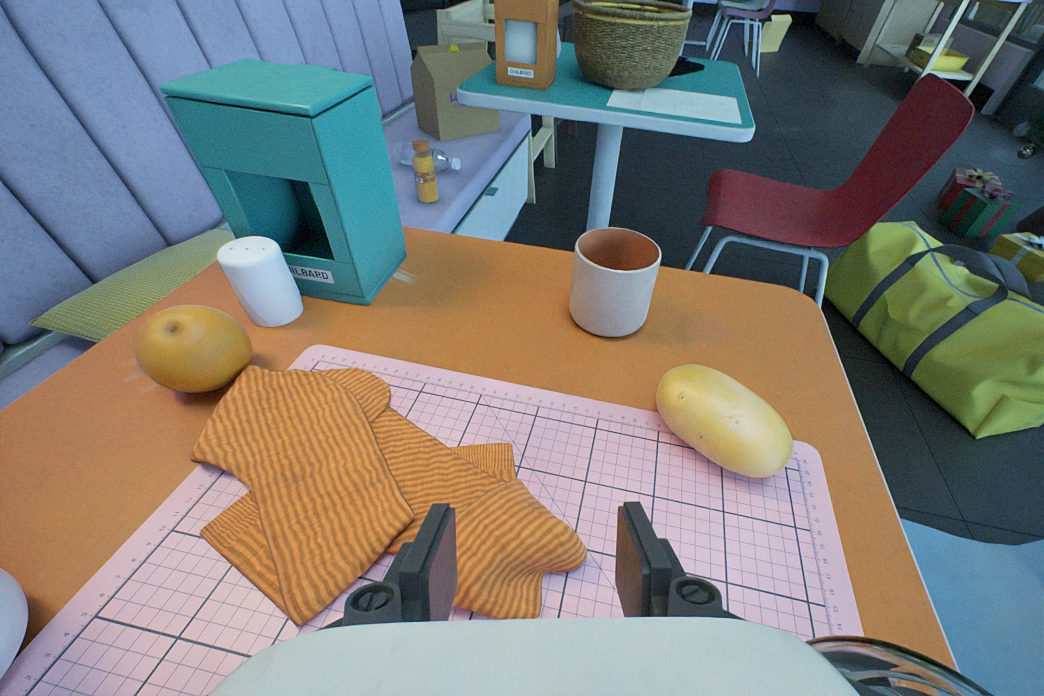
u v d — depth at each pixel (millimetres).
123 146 877
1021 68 3783
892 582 297
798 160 2982
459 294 485
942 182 2848
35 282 777
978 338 1336
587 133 3091
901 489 1235
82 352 786
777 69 4899
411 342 428
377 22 1571
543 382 403
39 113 758
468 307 471
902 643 272
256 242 404
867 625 277
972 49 4341
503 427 361
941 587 601
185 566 274
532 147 2249
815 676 68
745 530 312
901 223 1630
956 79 4464
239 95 338
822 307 1817
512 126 1737
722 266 1987
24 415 346
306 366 394
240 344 357
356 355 407
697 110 1022
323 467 312
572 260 547
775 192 1478
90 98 821
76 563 275
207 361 338
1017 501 1233
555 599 273
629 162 2769
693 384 334
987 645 559
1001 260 1364
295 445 324
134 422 347
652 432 367
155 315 336
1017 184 2886
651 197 2436
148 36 901
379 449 326
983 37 4228
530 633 74
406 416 362
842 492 342
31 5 733
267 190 454
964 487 1253
